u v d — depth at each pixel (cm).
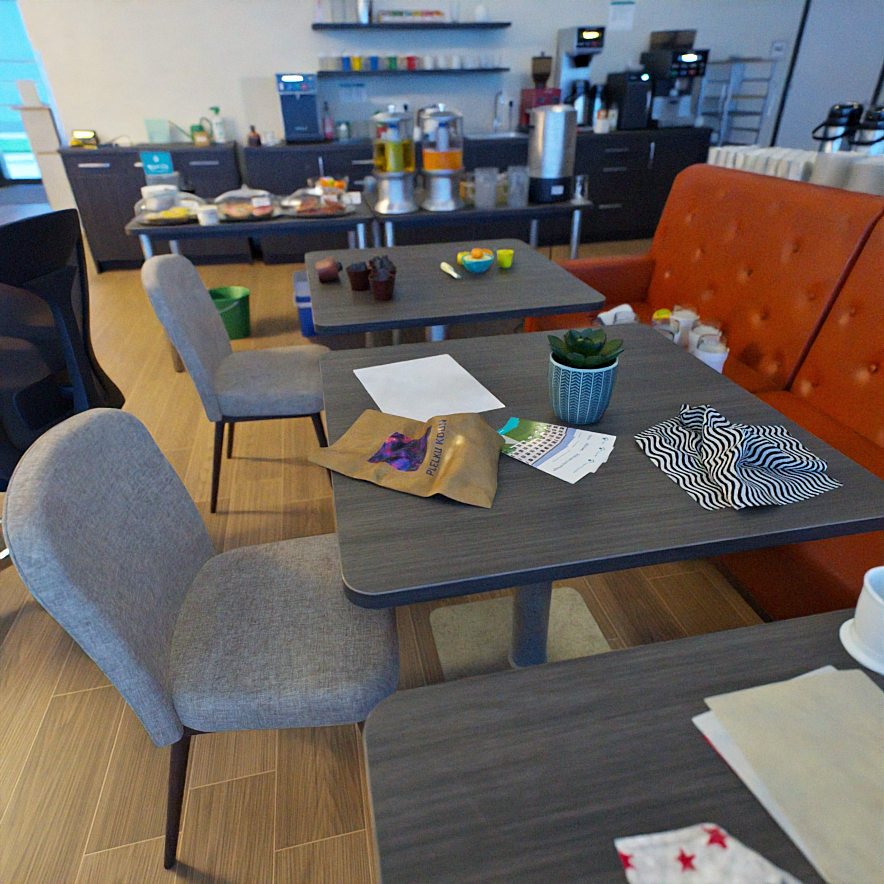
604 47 547.8
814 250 199.7
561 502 101.1
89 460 105.3
